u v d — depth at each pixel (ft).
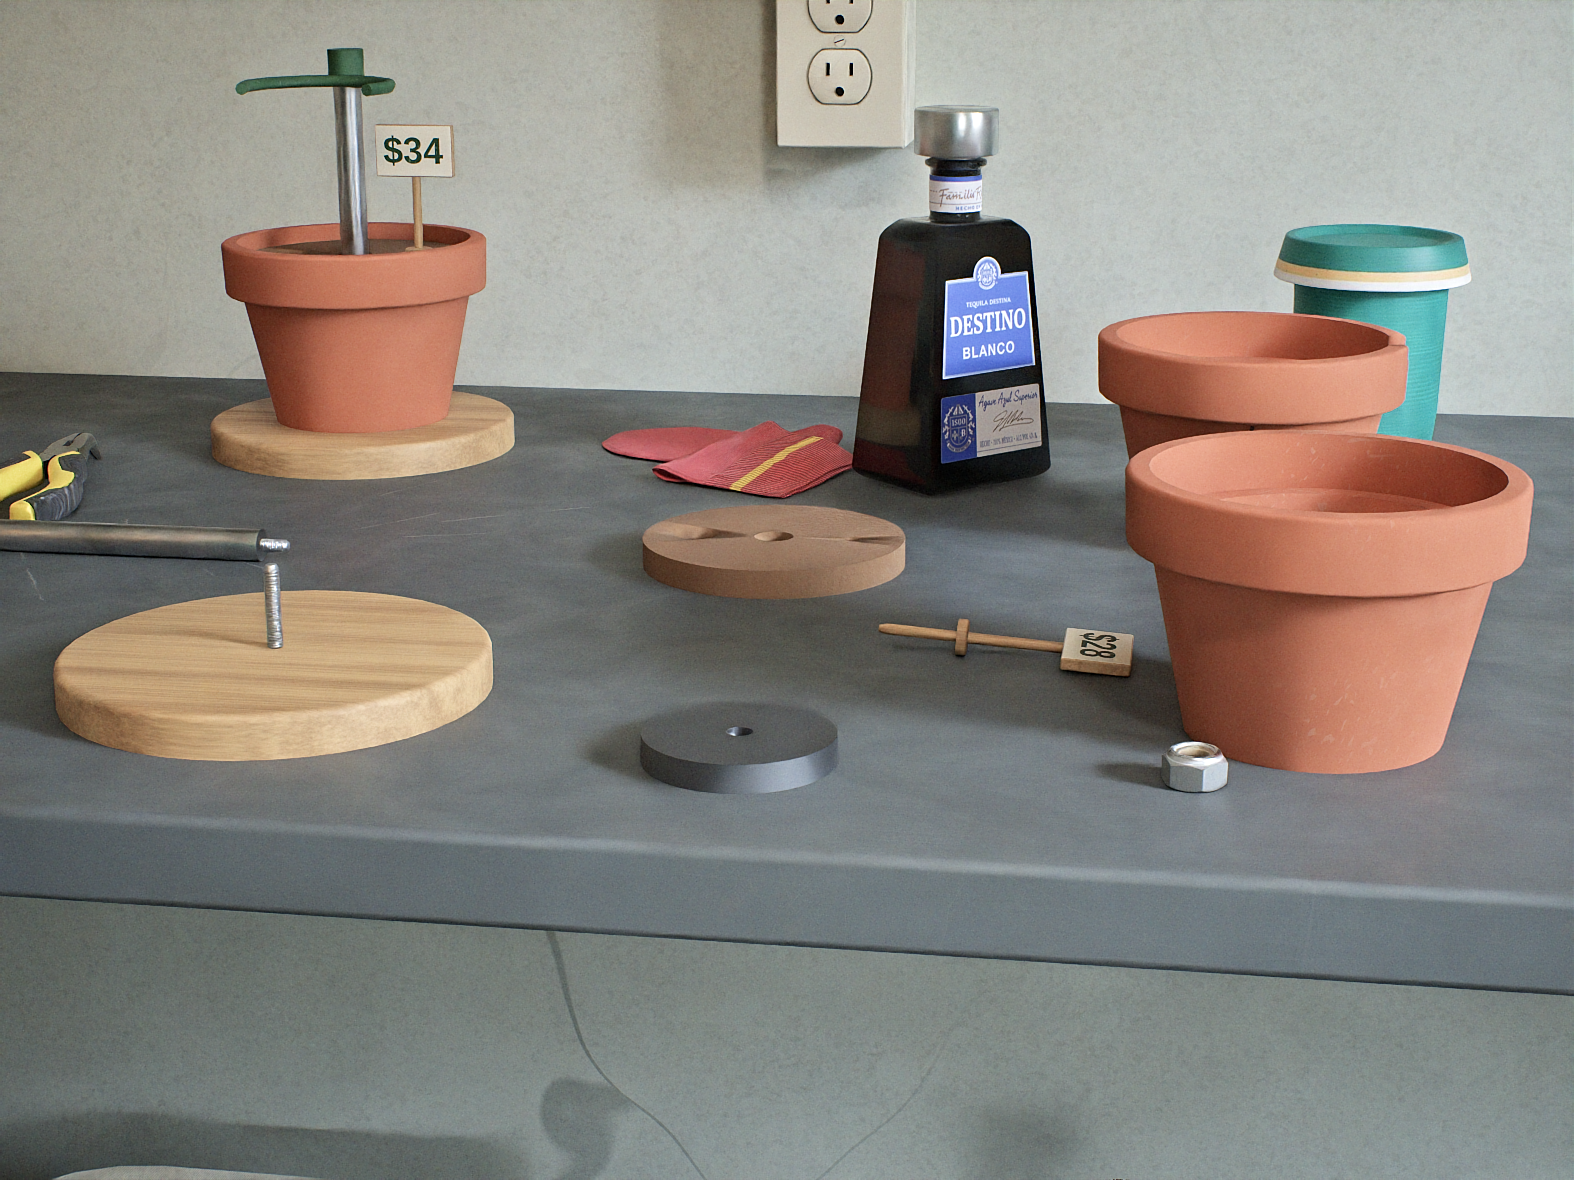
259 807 2.616
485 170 4.774
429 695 2.841
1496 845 2.503
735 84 4.654
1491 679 3.023
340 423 4.138
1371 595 2.577
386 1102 5.356
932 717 2.891
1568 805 2.611
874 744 2.801
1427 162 4.493
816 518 3.636
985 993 5.065
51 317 4.997
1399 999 4.927
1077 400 4.710
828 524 3.602
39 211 4.941
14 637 3.209
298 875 2.584
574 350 4.841
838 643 3.173
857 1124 5.191
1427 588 2.584
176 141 4.857
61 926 5.368
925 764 2.738
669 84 4.674
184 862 2.602
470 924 2.572
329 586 3.438
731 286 4.758
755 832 2.543
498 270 4.823
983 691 2.984
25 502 3.707
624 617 3.288
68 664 2.922
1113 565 3.531
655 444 4.264
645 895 2.527
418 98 4.757
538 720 2.885
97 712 2.801
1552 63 4.414
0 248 4.975
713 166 4.702
